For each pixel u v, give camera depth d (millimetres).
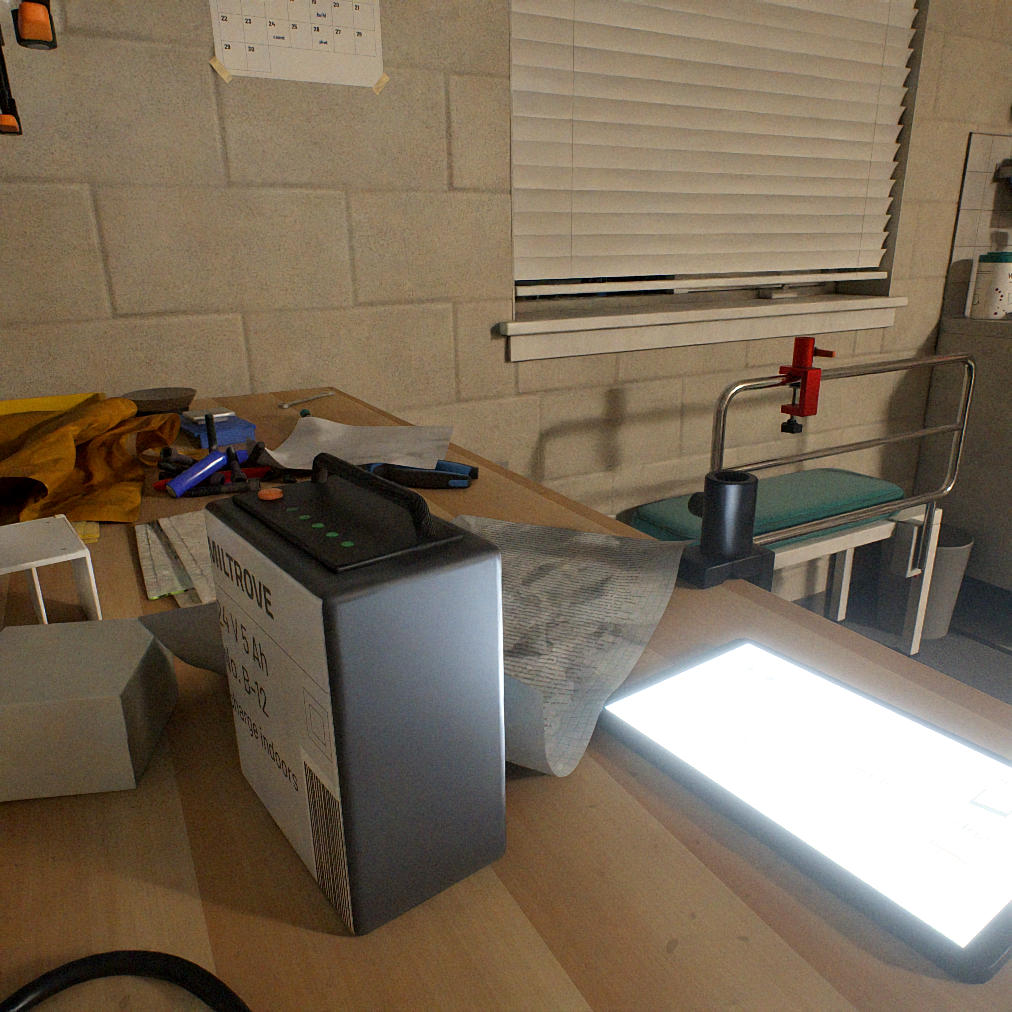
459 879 303
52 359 1234
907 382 2312
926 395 2375
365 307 1459
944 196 2166
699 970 267
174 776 370
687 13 1640
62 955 277
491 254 1551
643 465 1900
